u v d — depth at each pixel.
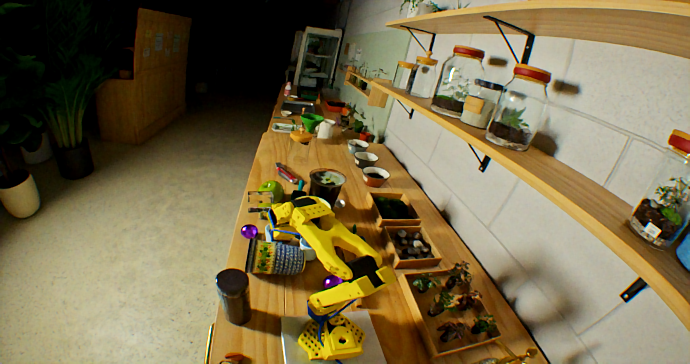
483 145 0.459
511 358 0.229
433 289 0.495
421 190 0.969
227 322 0.355
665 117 0.214
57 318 0.600
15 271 0.677
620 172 0.297
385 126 1.446
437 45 0.994
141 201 1.737
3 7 0.513
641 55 0.250
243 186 2.271
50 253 0.951
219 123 3.729
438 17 0.655
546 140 0.482
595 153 0.356
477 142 0.477
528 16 0.386
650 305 0.144
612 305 0.217
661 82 0.218
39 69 1.090
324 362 0.299
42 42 1.076
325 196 0.664
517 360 0.208
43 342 0.417
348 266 0.273
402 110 1.274
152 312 0.914
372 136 1.619
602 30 0.278
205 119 3.799
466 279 0.469
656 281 0.105
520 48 0.566
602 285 0.259
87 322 0.682
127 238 1.343
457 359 0.312
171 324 0.886
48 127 2.438
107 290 0.925
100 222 1.383
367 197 0.841
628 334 0.149
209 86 6.176
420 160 1.042
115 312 0.820
